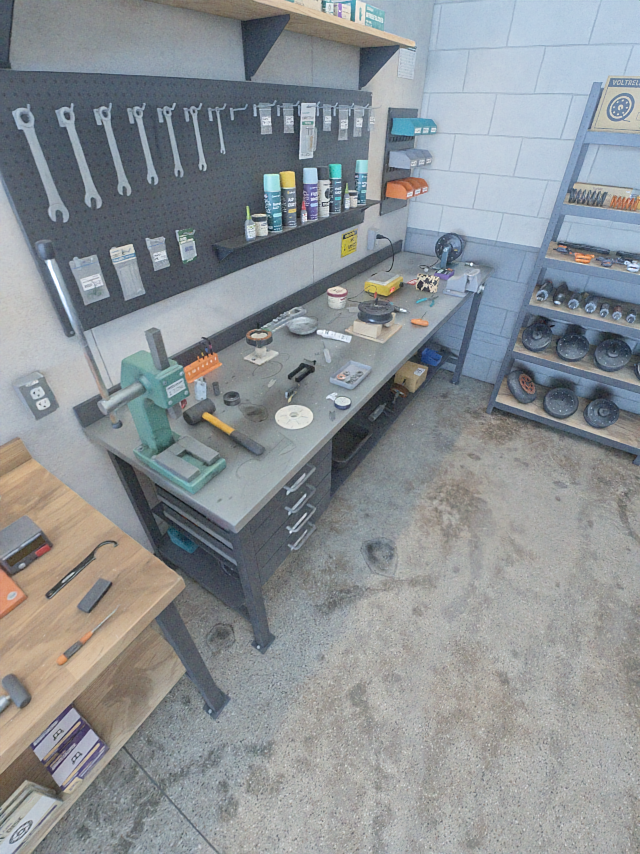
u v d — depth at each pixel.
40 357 1.100
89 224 1.059
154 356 0.881
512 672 1.510
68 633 0.771
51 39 0.857
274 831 1.161
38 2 0.812
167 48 1.071
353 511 2.131
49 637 0.764
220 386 1.466
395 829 1.165
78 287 1.097
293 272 1.933
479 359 3.072
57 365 1.148
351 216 2.142
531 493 2.229
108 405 0.855
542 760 1.292
